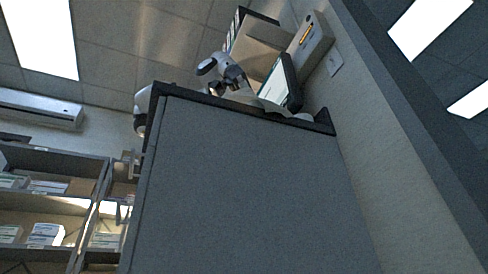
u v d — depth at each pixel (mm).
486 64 3077
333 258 562
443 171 504
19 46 2589
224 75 1060
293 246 542
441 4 2457
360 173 716
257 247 509
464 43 2829
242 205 553
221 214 521
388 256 588
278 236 542
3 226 1891
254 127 719
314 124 825
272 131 739
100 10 2358
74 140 2922
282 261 512
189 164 563
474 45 2856
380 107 698
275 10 1673
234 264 472
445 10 2506
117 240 2115
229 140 652
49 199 2143
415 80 728
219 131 658
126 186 2837
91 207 2154
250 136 691
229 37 1488
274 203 589
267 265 495
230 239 497
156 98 673
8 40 2545
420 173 558
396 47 861
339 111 856
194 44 2679
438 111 650
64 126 2905
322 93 972
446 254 481
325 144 800
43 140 2787
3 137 2639
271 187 614
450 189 486
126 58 2774
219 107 711
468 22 2631
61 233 2107
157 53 2743
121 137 3177
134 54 2737
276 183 627
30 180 2359
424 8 2480
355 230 635
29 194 2055
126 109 3386
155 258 428
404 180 589
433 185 527
